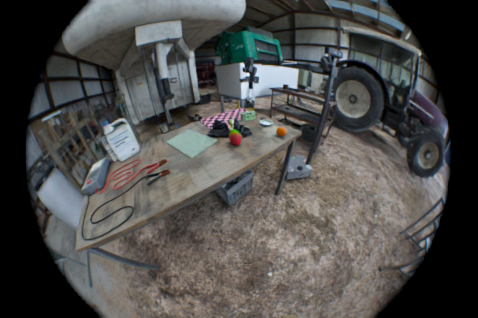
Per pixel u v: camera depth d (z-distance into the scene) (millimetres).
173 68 2316
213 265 696
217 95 5543
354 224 765
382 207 757
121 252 603
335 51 506
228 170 509
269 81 1957
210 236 903
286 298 430
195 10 640
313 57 6063
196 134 773
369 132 2383
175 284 520
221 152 610
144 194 404
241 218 1041
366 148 1757
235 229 956
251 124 859
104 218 270
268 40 3753
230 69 1708
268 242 839
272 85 2049
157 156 611
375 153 1598
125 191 398
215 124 826
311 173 1414
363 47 1360
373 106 1438
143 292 371
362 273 345
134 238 771
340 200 1032
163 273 576
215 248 816
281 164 1589
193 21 831
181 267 653
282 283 540
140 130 2970
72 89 1726
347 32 1169
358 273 370
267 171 1505
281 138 692
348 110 2109
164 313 273
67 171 692
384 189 934
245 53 3652
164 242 811
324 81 6411
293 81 2333
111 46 554
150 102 2405
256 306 410
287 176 1297
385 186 963
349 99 1966
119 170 519
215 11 738
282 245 800
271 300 438
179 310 335
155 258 669
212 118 988
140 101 2220
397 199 712
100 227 236
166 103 2693
